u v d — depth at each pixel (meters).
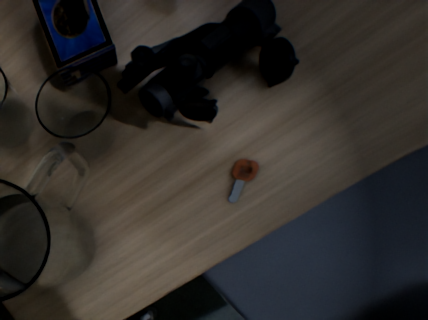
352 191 0.625
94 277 0.440
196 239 0.413
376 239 0.619
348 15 0.381
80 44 0.396
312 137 0.387
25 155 0.459
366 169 0.376
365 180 0.622
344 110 0.380
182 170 0.416
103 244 0.437
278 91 0.393
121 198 0.432
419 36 0.371
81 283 0.444
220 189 0.407
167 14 0.419
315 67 0.386
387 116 0.373
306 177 0.388
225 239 0.406
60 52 0.401
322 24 0.386
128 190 0.430
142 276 0.427
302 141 0.389
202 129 0.411
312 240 0.639
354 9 0.381
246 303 0.664
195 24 0.412
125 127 0.430
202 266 0.412
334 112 0.382
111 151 0.434
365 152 0.377
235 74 0.403
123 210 0.432
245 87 0.401
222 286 0.672
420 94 0.369
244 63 0.401
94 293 0.441
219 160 0.407
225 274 0.671
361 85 0.378
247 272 0.663
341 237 0.629
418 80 0.370
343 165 0.381
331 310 0.634
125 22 0.429
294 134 0.390
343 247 0.629
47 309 0.455
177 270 0.418
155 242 0.423
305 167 0.388
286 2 0.393
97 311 0.440
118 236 0.433
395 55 0.373
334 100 0.382
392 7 0.375
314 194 0.386
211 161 0.409
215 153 0.408
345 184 0.380
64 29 0.401
